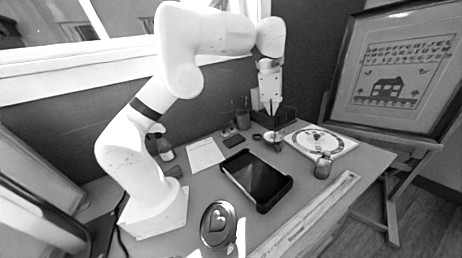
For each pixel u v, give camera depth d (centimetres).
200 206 39.6
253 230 32.3
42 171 40.1
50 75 39.9
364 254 80.2
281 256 27.6
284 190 36.1
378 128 77.3
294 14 72.4
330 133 57.0
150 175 30.3
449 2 52.5
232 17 25.3
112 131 26.4
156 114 36.9
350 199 34.8
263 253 28.0
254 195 36.3
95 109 48.8
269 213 35.0
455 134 84.5
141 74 50.1
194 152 61.8
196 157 58.5
